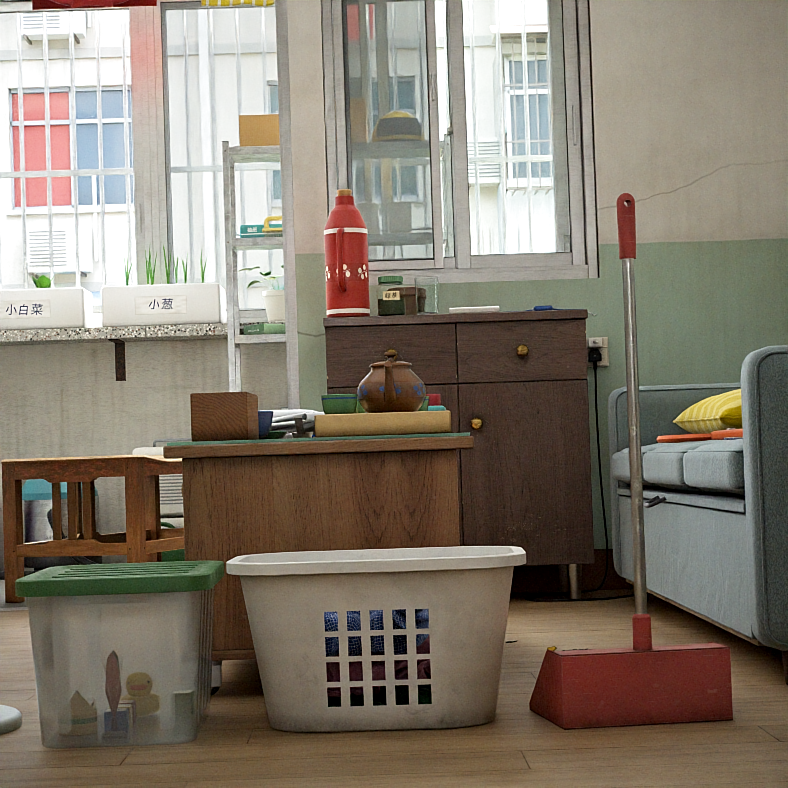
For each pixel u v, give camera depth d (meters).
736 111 5.508
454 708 2.787
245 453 3.215
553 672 2.798
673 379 5.480
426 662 2.799
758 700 2.989
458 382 5.100
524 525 5.089
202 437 3.246
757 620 3.149
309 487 3.235
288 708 2.801
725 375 5.482
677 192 5.498
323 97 5.494
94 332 7.163
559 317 5.101
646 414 4.946
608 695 2.753
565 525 5.090
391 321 5.095
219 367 7.385
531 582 5.452
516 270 5.509
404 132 5.519
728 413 4.480
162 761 2.576
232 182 7.154
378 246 5.508
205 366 7.384
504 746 2.606
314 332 5.471
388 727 2.790
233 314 6.852
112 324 7.180
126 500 5.634
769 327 5.488
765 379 3.138
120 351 7.378
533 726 2.787
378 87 5.523
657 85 5.508
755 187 5.501
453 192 5.579
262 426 3.511
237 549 3.229
